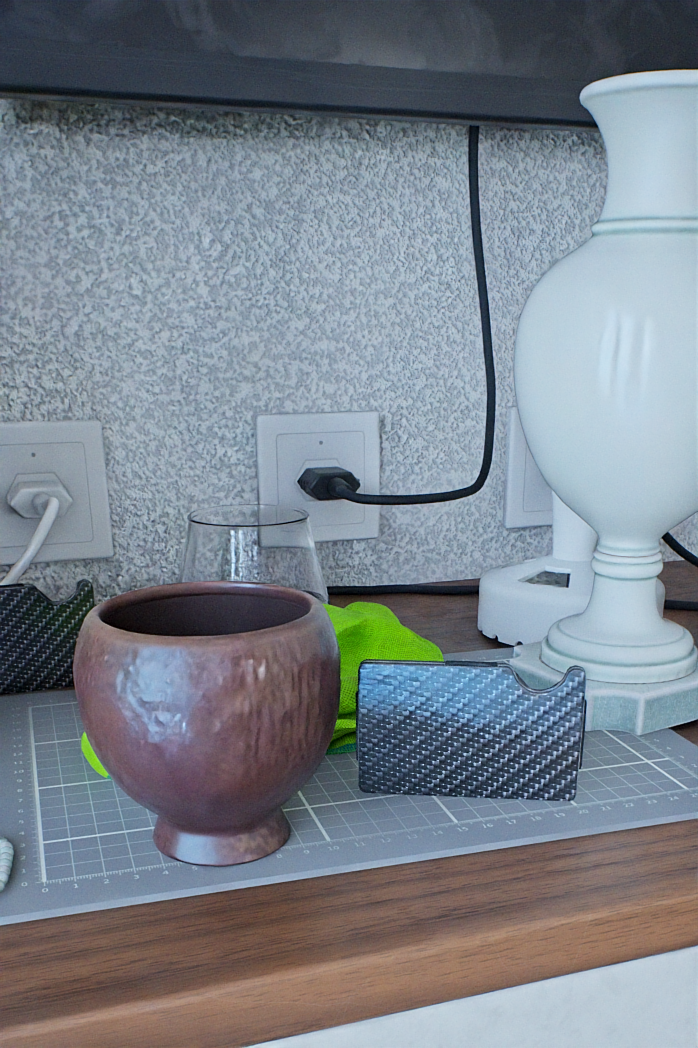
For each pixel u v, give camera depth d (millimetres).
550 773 420
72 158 604
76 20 519
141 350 653
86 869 374
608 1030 380
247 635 334
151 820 409
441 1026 352
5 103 584
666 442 439
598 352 429
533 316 453
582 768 455
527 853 391
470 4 576
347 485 667
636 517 473
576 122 619
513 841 395
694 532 839
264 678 335
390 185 667
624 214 438
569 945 355
